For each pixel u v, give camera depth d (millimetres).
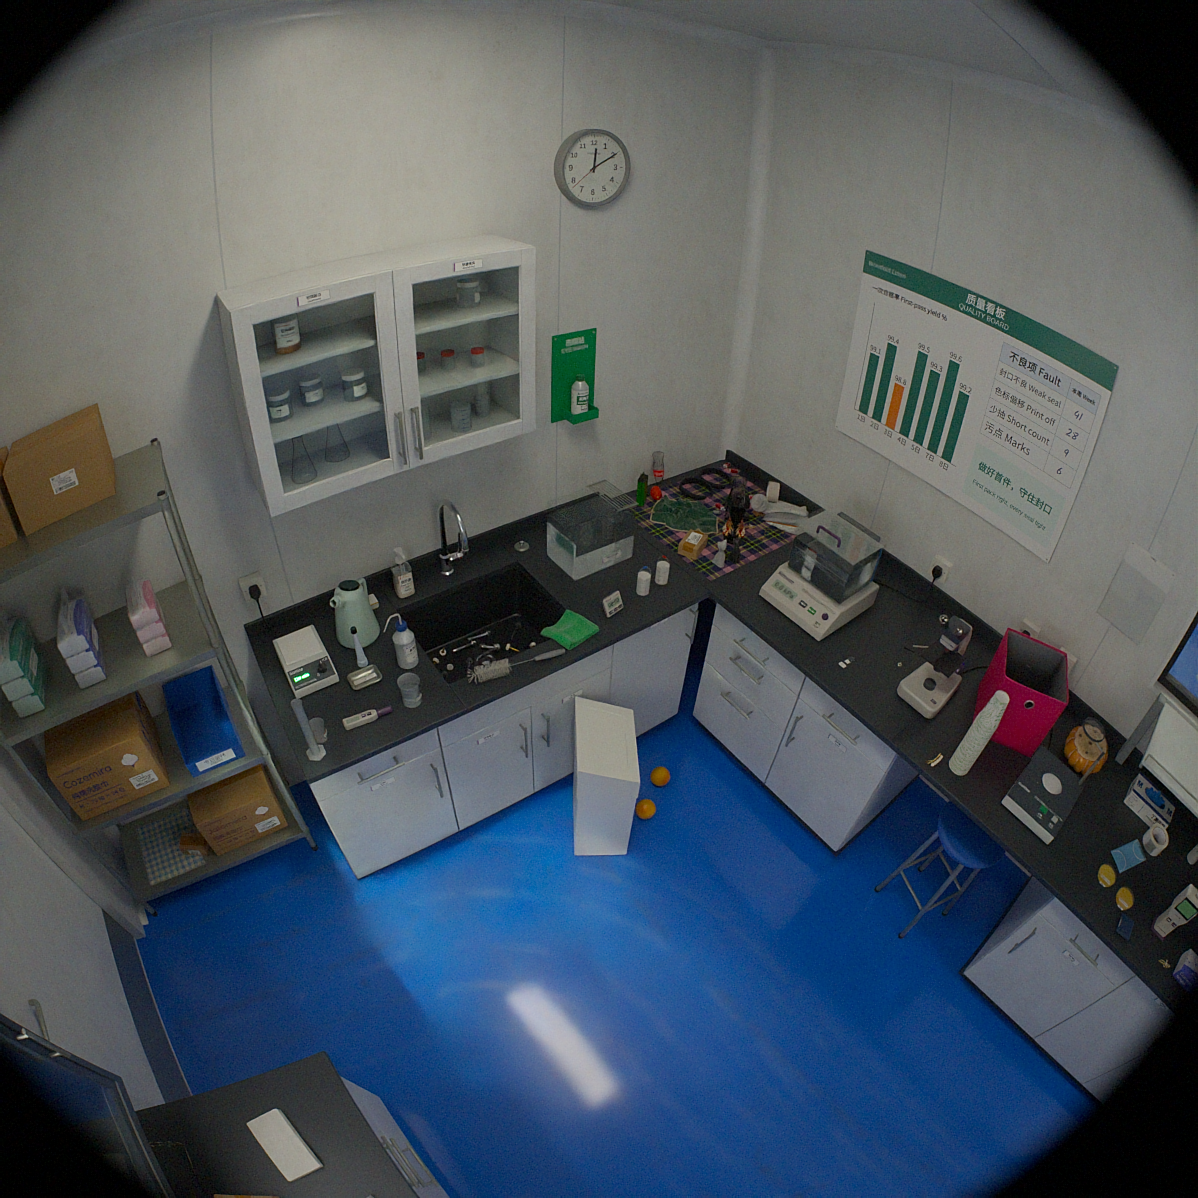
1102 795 1725
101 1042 1223
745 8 1442
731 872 2531
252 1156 947
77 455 1362
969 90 1479
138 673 1686
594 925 2356
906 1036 1875
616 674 2567
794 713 2436
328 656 2153
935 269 1991
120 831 2290
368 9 1301
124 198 1258
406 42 1439
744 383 3064
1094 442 1692
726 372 3032
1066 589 1976
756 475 3205
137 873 2153
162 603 1928
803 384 2768
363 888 2424
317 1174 949
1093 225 1368
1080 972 1439
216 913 2235
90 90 981
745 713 2697
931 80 1577
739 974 2175
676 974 2188
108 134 1107
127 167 1208
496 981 2158
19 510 1302
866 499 2706
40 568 1639
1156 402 1428
